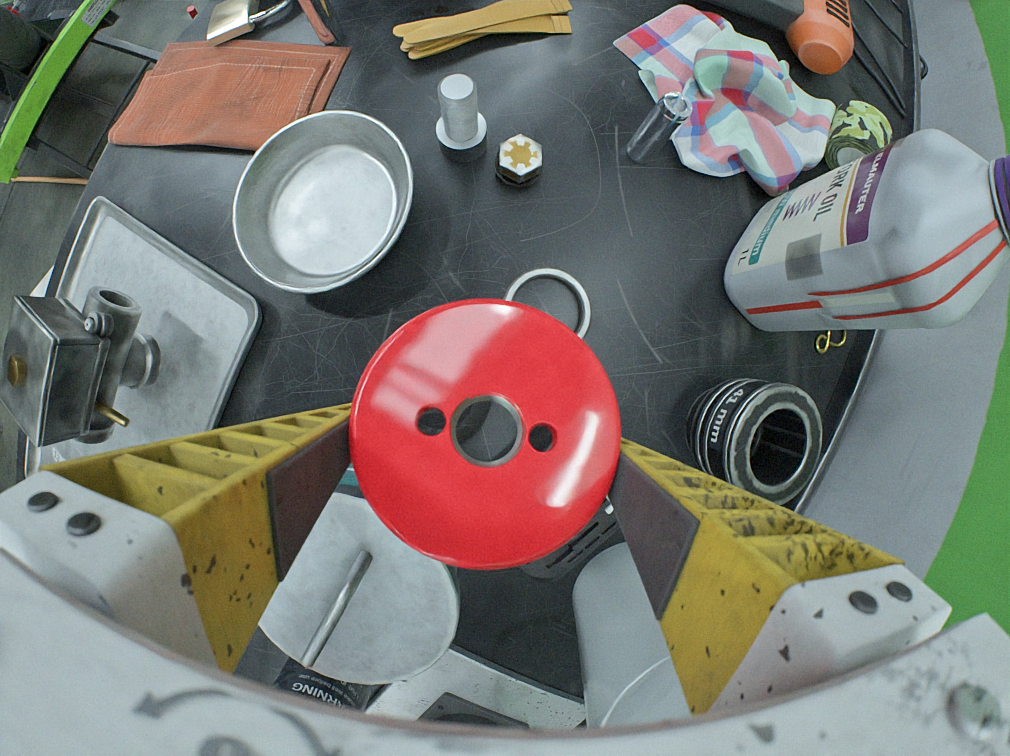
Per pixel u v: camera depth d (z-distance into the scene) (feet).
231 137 0.741
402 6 0.751
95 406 0.623
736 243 0.811
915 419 0.629
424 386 0.312
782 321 0.689
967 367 0.508
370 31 0.758
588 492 0.304
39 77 1.412
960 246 0.260
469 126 0.675
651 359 0.833
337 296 0.819
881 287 0.391
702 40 0.740
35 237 3.566
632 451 0.337
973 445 0.441
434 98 0.780
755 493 0.625
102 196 0.730
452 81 0.577
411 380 0.313
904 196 0.318
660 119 0.615
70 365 0.494
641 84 0.775
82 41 1.589
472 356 0.319
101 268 0.790
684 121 0.597
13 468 3.890
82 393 0.546
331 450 0.278
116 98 3.410
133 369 0.727
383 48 0.764
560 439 0.310
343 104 0.778
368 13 0.752
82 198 0.780
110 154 0.771
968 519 0.395
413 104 0.781
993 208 0.205
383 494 0.295
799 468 0.624
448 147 0.732
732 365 0.835
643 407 0.842
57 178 3.415
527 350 0.322
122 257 0.789
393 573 0.560
